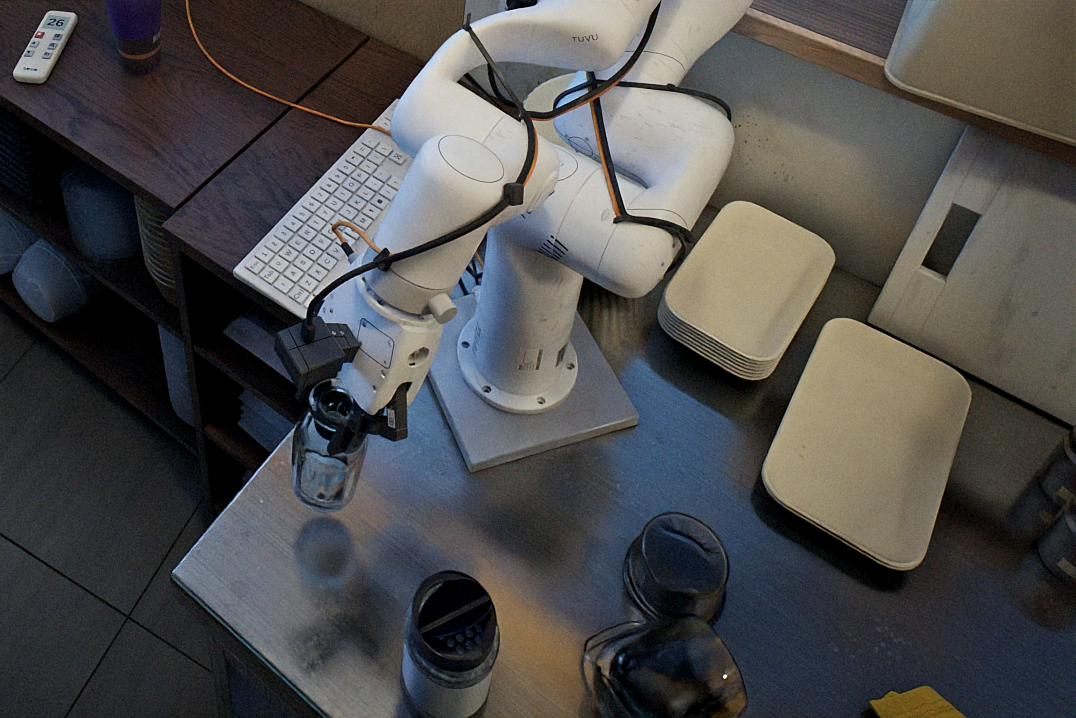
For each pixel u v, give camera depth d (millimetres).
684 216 953
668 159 978
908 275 1190
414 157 917
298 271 1284
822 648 986
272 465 1119
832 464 1105
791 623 1002
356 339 905
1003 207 1110
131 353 2021
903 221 1224
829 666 976
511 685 965
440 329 881
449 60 922
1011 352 1153
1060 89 998
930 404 1154
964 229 1183
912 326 1206
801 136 1250
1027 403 1164
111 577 1814
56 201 1866
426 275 844
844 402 1156
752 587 1025
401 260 846
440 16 1526
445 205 814
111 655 1725
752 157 1309
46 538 1865
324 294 853
